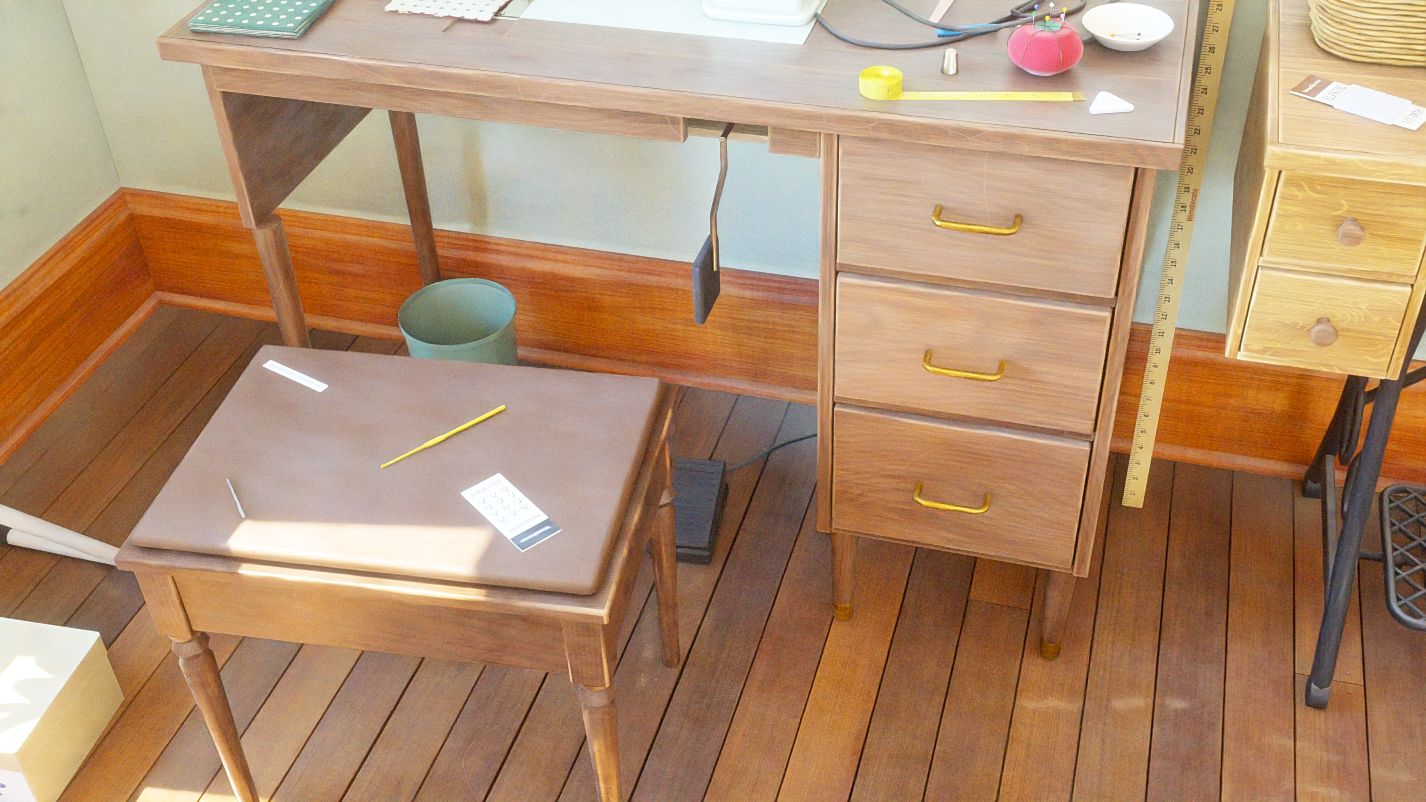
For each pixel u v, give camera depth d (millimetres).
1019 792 1751
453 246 2361
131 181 2489
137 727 1869
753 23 1624
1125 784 1755
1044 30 1486
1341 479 2139
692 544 2039
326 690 1906
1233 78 1859
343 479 1521
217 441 1575
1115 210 1468
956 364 1636
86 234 2416
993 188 1491
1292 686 1861
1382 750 1781
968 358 1626
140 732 1862
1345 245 1427
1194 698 1851
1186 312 2080
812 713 1852
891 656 1920
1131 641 1927
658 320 2329
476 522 1464
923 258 1564
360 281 2456
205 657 1588
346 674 1926
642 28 1624
